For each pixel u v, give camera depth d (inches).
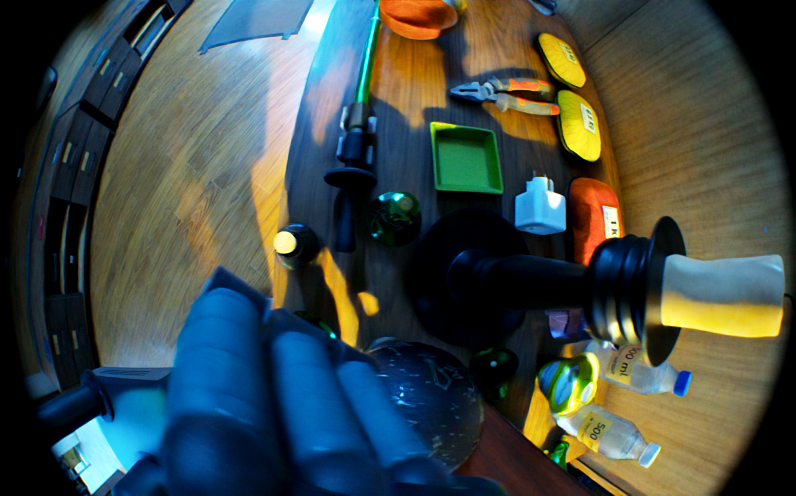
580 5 12.44
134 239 31.57
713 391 4.36
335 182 10.25
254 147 37.29
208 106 35.44
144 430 5.89
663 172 10.28
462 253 11.67
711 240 6.66
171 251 33.63
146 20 20.05
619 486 8.08
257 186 37.26
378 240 10.90
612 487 8.59
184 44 33.20
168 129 33.49
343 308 10.76
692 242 8.26
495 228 11.92
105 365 26.69
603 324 3.86
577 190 11.59
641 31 7.44
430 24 11.77
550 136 13.28
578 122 11.78
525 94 13.17
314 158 10.81
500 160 12.43
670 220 2.84
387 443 1.98
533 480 5.52
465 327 11.54
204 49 34.52
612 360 10.43
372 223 10.63
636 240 3.46
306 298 10.51
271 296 37.04
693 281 2.06
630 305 3.19
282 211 10.47
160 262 32.99
